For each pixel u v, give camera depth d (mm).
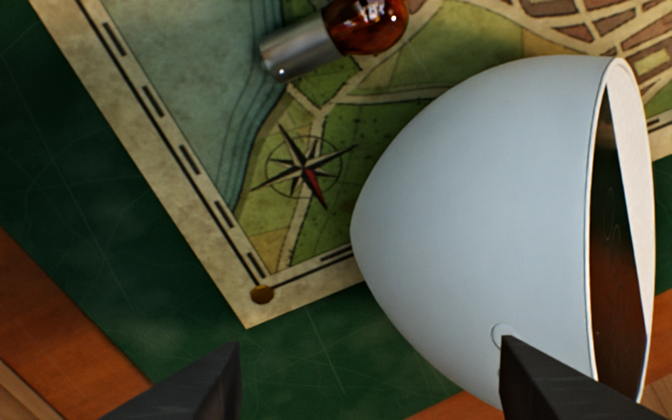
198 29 375
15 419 1316
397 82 398
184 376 177
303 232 430
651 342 495
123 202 411
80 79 379
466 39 392
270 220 424
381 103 402
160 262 429
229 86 389
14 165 395
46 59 373
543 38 396
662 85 415
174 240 424
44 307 435
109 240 419
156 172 405
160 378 462
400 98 402
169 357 457
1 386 1283
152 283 434
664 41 404
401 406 492
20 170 396
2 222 408
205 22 374
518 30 393
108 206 411
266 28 379
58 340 446
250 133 401
